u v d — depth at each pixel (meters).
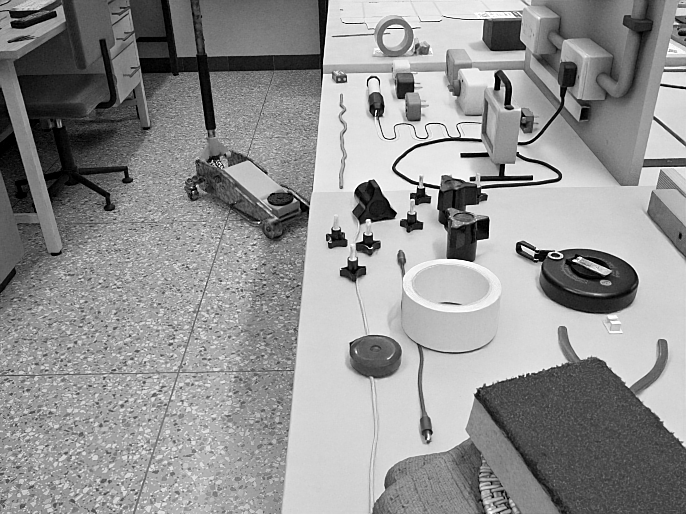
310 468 0.554
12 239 2.188
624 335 0.697
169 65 4.465
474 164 1.139
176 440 1.642
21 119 2.165
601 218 0.920
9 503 1.491
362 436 0.583
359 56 1.689
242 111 3.770
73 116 2.469
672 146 1.191
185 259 2.386
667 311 0.732
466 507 0.417
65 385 1.823
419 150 1.198
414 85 1.536
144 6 4.276
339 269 0.798
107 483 1.533
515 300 0.756
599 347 0.681
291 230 2.556
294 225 2.590
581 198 0.974
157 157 3.211
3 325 2.066
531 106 1.393
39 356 1.933
